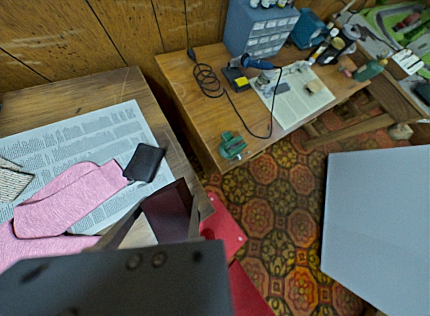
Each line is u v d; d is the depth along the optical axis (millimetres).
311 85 527
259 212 1081
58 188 273
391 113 736
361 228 889
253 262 958
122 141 337
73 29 302
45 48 305
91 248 94
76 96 347
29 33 275
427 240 672
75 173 289
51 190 268
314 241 1105
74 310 53
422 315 596
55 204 259
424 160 805
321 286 1007
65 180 281
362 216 913
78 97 347
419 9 1215
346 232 941
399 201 809
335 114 1685
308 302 954
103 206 286
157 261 73
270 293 920
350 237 912
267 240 1026
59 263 69
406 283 664
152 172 311
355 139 1618
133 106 372
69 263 70
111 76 387
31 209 244
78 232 264
